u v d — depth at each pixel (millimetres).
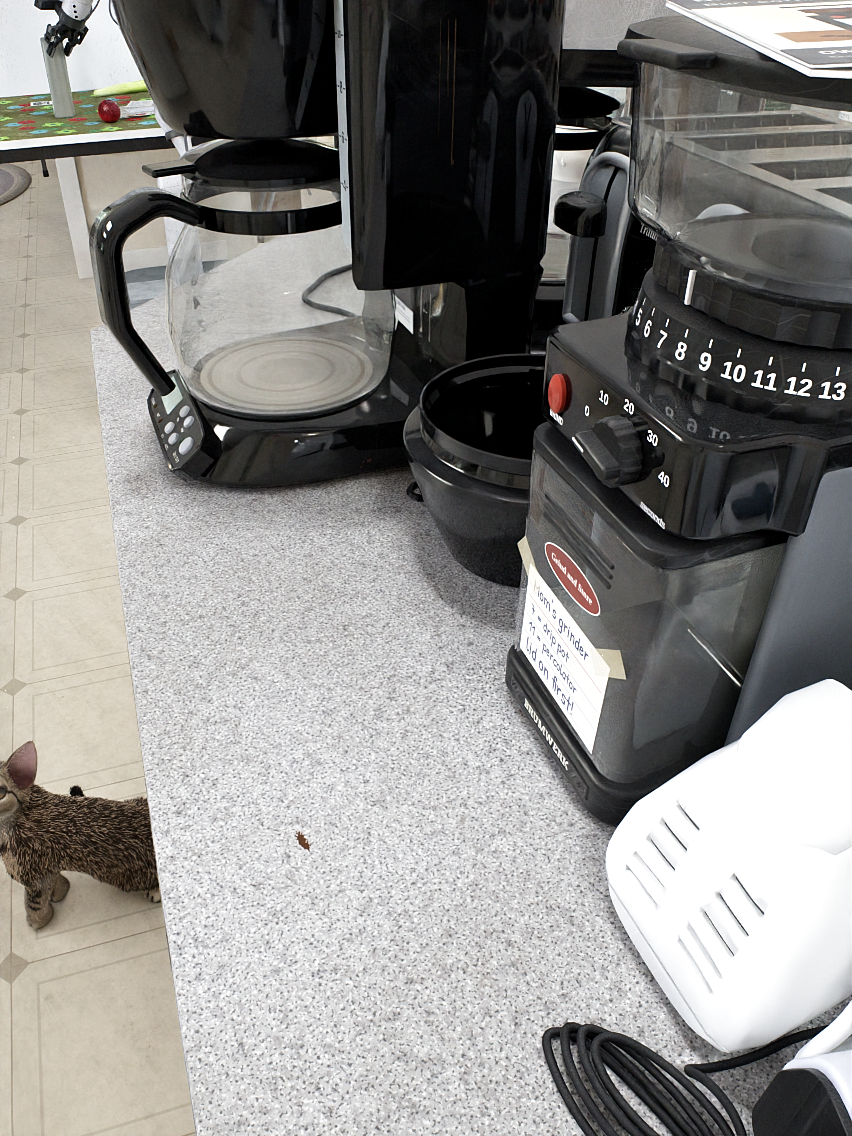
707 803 301
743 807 291
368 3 432
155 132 2587
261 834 383
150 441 654
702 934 294
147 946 1312
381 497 595
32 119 2712
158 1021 1222
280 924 349
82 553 2092
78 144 2545
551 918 352
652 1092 297
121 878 1325
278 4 437
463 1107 295
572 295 627
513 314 571
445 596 513
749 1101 296
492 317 565
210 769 411
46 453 2462
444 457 479
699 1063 307
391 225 499
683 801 309
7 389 2779
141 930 1332
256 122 483
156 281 2664
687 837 304
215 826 386
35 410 2666
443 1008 323
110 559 2074
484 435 578
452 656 473
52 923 1338
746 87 246
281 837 382
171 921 350
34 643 1841
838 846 269
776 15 270
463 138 486
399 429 596
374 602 508
